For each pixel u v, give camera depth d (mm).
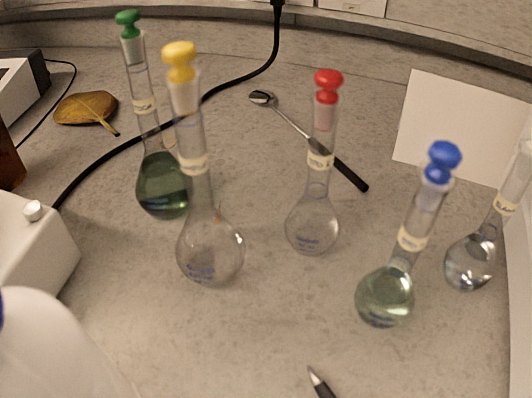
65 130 455
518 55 390
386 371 249
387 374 247
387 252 321
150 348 263
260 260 318
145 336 270
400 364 252
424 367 248
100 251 324
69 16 627
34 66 483
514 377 214
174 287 300
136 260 318
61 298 289
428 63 481
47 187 382
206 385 245
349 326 275
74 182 377
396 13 419
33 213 248
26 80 474
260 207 359
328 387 235
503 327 264
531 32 363
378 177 386
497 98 334
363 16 437
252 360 259
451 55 471
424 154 389
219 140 429
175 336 271
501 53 399
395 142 426
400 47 481
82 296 292
